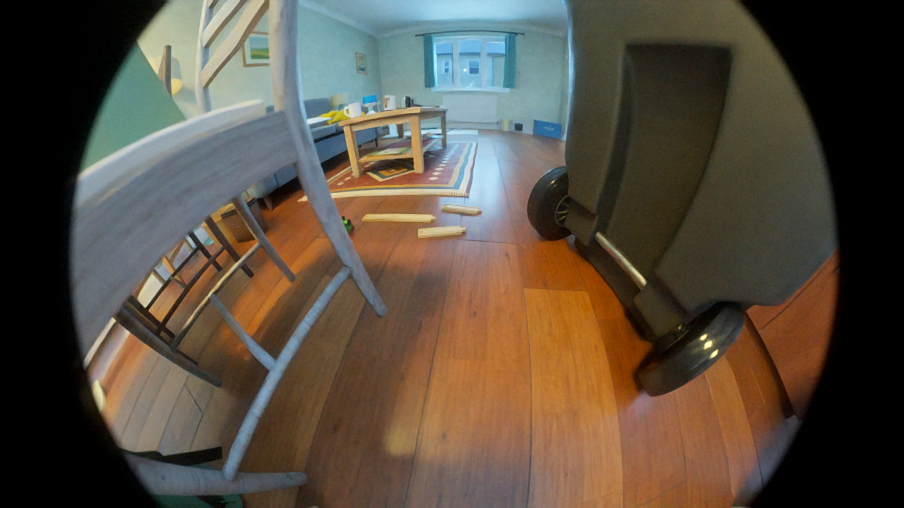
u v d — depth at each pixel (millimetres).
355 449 212
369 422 255
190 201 60
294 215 865
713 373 181
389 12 1459
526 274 521
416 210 796
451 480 185
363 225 727
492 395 299
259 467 121
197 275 276
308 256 596
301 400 260
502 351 364
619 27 110
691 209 150
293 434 202
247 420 99
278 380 156
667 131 173
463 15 1759
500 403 286
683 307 179
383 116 908
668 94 128
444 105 3290
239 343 318
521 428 247
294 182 1433
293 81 109
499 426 255
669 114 151
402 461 207
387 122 961
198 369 164
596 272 514
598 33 153
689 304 167
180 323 287
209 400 169
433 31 2213
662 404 200
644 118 207
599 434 206
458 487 175
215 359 257
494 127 3542
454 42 2414
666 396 209
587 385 286
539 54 2294
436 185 977
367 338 386
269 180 848
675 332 211
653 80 137
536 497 146
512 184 1016
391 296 473
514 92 2969
